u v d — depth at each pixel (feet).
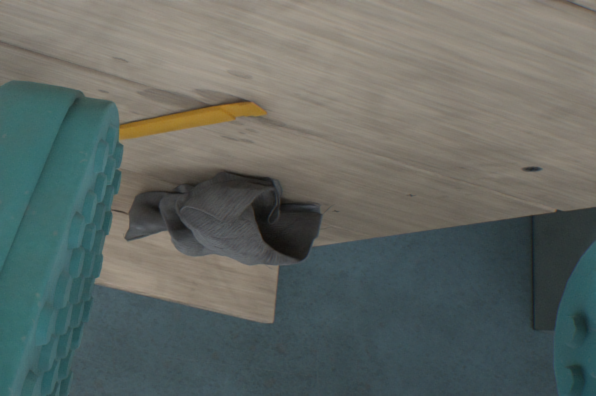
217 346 2.087
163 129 1.223
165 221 1.543
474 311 2.373
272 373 2.115
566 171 1.079
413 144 1.097
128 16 0.879
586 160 1.024
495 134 1.000
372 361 2.220
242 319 2.130
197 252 1.576
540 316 2.403
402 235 2.365
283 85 0.984
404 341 2.269
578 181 1.108
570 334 0.187
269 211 1.397
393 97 0.950
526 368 2.377
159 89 1.100
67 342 0.172
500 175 1.151
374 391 2.196
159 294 1.991
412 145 1.102
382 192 1.363
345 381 2.177
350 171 1.280
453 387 2.280
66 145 0.167
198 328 2.083
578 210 2.367
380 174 1.263
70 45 0.997
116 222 2.006
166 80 1.049
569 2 0.686
